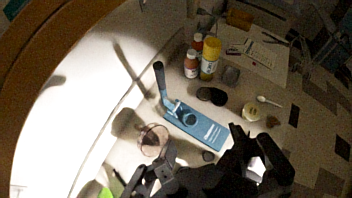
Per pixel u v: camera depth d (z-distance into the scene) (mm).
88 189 418
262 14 863
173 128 518
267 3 759
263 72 675
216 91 555
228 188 78
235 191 74
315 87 1589
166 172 109
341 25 940
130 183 114
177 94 572
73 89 265
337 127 1319
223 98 543
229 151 105
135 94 502
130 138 505
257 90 572
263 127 509
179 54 654
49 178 239
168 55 595
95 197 407
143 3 322
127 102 475
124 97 461
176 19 536
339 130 1296
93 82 318
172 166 153
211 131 495
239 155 101
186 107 532
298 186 1100
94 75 311
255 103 498
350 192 819
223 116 532
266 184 73
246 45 739
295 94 1548
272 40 779
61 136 268
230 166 90
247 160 117
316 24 1539
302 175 1145
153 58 523
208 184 79
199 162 468
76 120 306
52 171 250
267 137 107
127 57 398
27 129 163
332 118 1382
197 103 555
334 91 1559
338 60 1389
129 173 453
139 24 368
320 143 1266
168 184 91
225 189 79
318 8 1066
